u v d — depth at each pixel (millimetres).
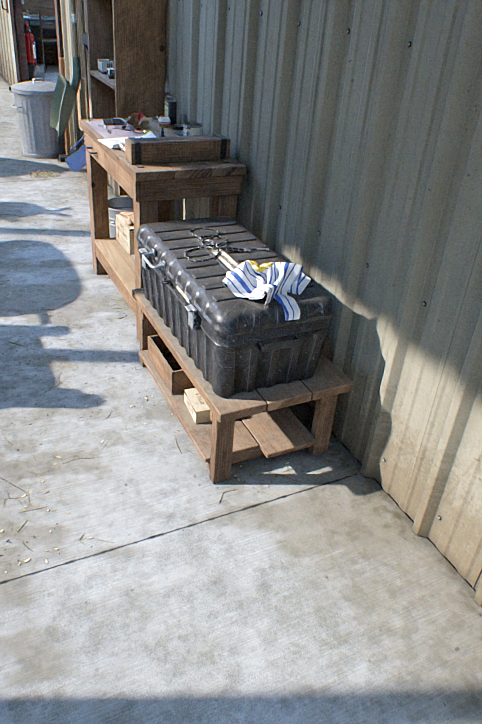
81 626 1711
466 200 1641
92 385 2675
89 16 3539
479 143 1565
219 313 1888
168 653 1662
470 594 1891
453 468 1889
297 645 1709
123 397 2619
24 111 5313
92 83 3737
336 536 2054
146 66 3282
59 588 1809
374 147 1911
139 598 1801
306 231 2350
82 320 3141
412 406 2012
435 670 1672
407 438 2070
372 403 2217
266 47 2420
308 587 1875
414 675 1656
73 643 1666
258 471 2294
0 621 1704
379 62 1853
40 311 3189
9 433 2372
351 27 1939
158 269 2313
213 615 1771
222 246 2322
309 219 2323
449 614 1826
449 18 1574
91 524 2023
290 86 2316
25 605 1753
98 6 3532
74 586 1819
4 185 4843
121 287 3122
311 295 2025
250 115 2635
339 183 2153
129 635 1699
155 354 2605
